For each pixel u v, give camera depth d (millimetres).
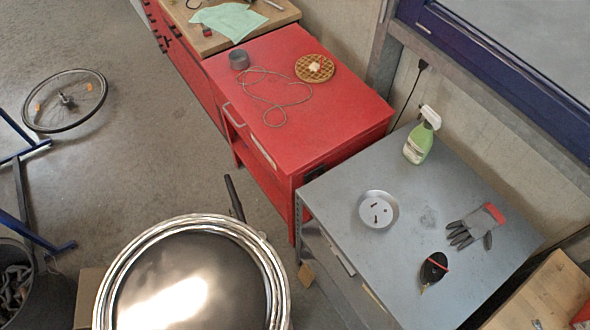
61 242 1959
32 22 3200
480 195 1208
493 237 1120
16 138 2388
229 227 1094
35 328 1439
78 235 1987
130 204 2109
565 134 947
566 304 1002
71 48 2955
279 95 1428
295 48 1597
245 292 969
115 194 2146
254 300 957
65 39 3031
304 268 1754
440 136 1586
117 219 2051
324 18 1911
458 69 1153
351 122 1352
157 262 1012
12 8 3360
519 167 1281
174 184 2192
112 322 916
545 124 989
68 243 1896
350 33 1782
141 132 2424
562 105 900
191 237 1058
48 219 2039
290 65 1531
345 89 1451
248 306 948
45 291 1456
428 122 1116
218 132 2428
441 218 1158
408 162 1284
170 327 912
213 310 940
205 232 1068
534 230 1133
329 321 1752
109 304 940
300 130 1327
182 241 1050
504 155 1317
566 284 1037
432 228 1138
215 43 1642
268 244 1048
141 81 2711
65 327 1637
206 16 1763
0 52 2948
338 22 1820
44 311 1453
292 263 1921
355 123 1349
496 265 1067
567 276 1052
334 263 1442
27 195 2129
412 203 1190
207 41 1651
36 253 1450
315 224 1540
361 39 1729
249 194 2159
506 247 1100
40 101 2594
